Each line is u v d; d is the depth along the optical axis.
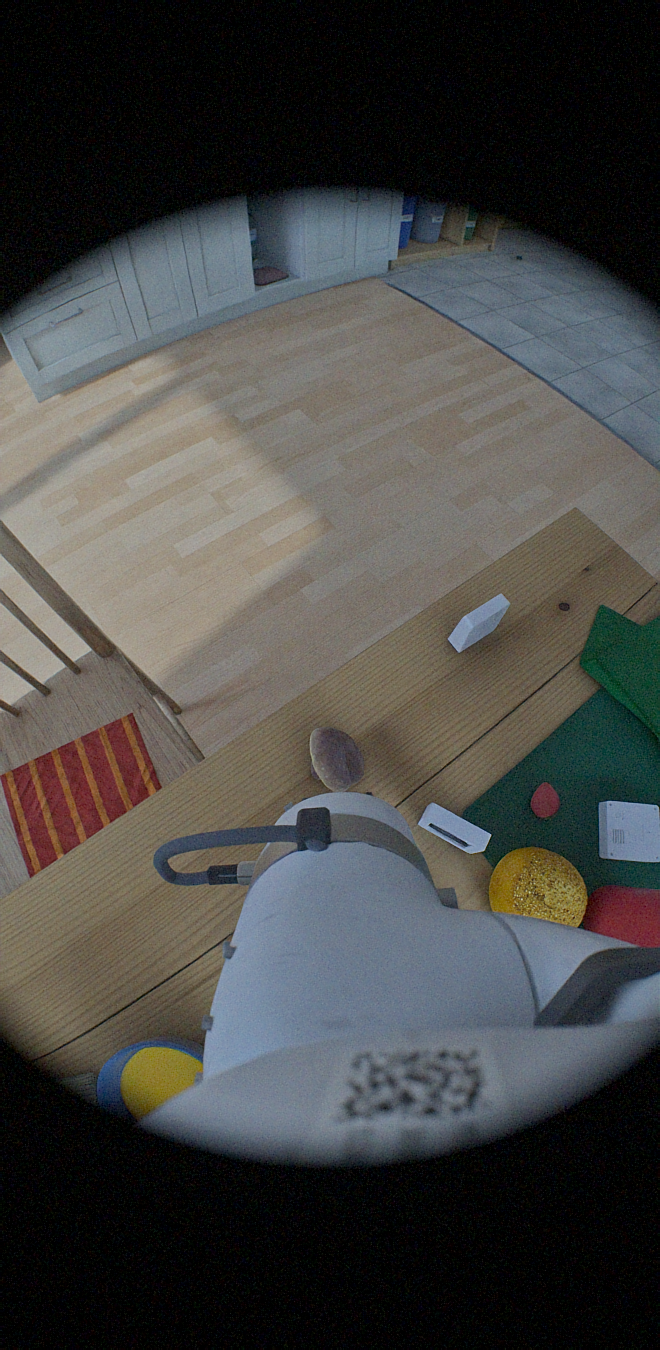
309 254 1.759
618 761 0.366
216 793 0.352
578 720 0.380
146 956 0.304
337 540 1.381
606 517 1.454
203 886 0.325
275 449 1.535
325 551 1.363
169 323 1.680
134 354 1.753
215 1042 0.089
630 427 1.665
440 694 0.389
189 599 1.287
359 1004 0.086
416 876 0.144
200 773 0.358
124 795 0.629
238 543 1.369
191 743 0.914
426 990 0.091
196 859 0.333
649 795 0.354
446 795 0.355
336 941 0.102
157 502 1.431
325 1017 0.083
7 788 0.628
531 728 0.379
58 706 0.682
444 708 0.384
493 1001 0.092
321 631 1.255
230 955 0.112
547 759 0.366
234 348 1.792
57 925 0.309
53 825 0.609
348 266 1.919
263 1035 0.082
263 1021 0.084
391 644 0.407
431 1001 0.089
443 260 2.240
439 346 1.829
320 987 0.089
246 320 1.891
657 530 1.443
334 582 1.320
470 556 1.368
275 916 0.115
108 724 0.672
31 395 1.684
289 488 1.462
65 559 1.339
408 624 0.416
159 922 0.314
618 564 0.451
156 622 1.256
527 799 0.353
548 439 1.601
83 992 0.291
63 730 0.667
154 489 1.454
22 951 0.300
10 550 0.489
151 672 1.196
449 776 0.361
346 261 1.889
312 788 0.356
